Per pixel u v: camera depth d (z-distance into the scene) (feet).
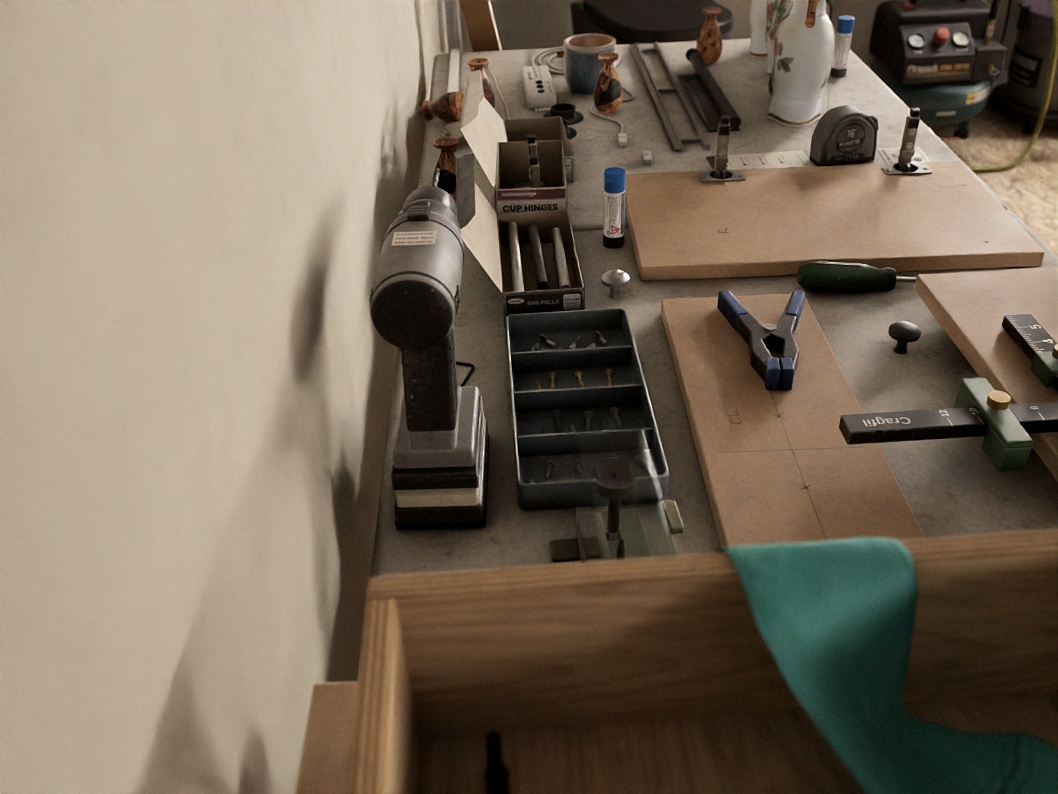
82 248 1.088
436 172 2.812
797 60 4.680
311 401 2.264
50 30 1.037
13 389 0.924
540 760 1.504
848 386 2.995
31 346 0.962
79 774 1.019
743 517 2.549
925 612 1.443
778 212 3.970
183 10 1.480
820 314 3.451
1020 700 1.559
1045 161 10.305
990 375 2.935
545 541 2.594
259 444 1.791
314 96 2.484
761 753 1.500
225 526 1.561
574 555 2.526
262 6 1.981
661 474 2.723
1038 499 2.653
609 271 3.566
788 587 1.358
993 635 1.483
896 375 3.139
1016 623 1.470
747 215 3.959
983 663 1.521
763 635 1.329
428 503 2.582
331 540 2.418
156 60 1.353
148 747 1.205
